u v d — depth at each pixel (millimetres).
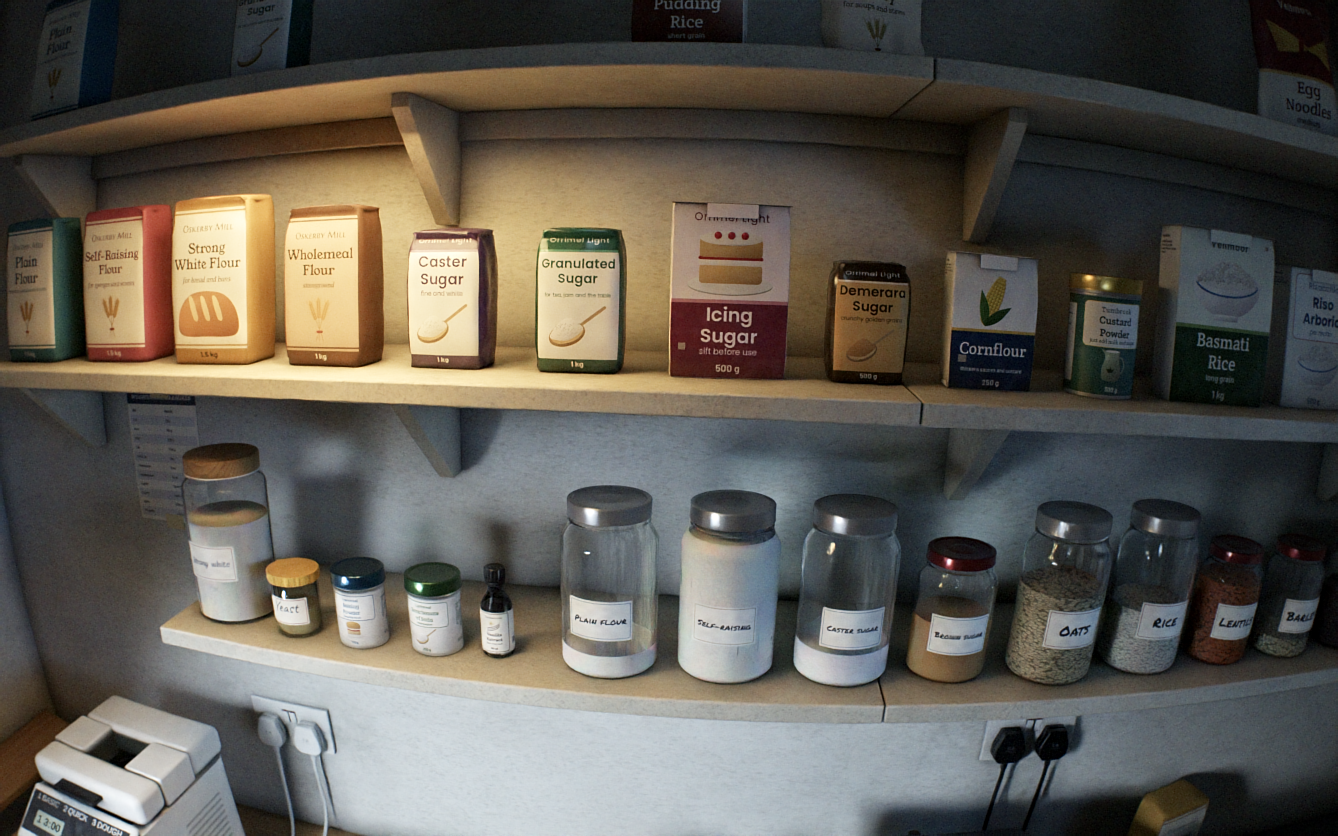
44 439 1143
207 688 1206
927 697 833
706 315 833
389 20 975
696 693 849
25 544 1192
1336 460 953
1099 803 1132
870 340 825
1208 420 736
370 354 880
